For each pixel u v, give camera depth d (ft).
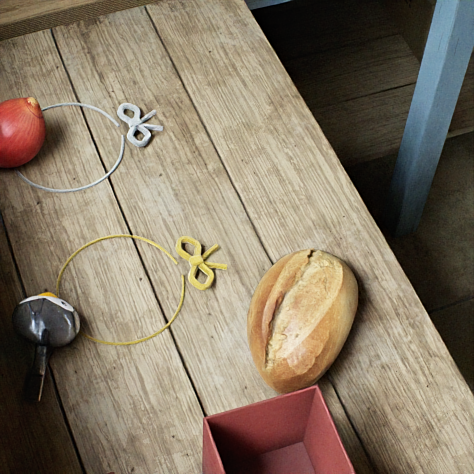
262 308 2.926
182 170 3.504
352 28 6.908
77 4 3.998
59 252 3.275
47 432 2.896
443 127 5.930
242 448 2.792
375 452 2.909
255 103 3.709
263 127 3.640
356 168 7.178
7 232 3.317
